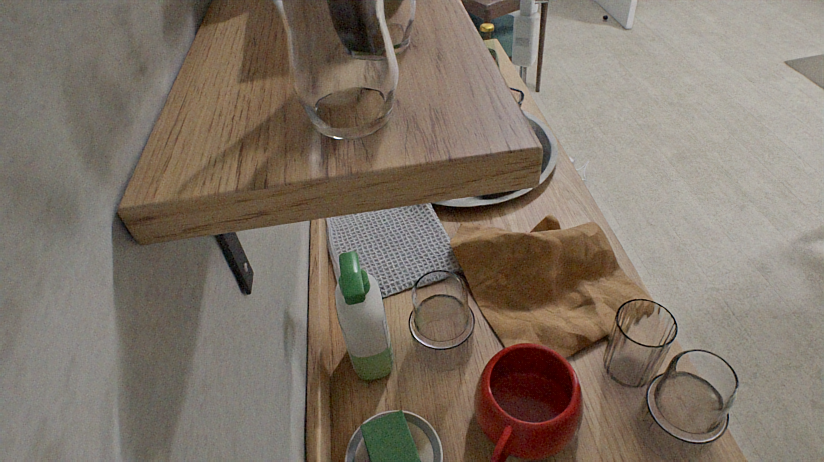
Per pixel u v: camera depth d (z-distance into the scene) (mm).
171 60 329
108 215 229
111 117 244
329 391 634
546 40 3251
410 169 238
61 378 181
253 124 275
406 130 259
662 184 2166
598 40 3200
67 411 181
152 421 240
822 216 1959
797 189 2080
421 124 262
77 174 210
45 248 183
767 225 1947
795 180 2121
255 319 432
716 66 2862
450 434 589
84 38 229
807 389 1463
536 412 595
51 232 188
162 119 287
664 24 3306
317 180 236
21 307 167
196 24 389
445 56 316
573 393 534
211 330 331
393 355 652
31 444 161
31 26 192
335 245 813
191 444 276
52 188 192
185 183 241
